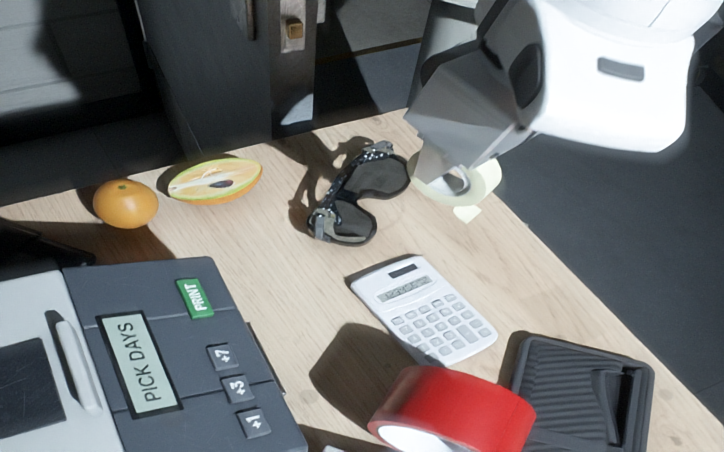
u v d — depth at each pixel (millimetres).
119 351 386
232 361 407
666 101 284
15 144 1765
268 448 379
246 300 550
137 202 550
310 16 619
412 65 2113
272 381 413
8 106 1655
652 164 1929
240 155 650
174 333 410
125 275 427
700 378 1511
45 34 1521
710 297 1654
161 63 1529
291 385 508
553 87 269
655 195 1853
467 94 335
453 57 355
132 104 1816
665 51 291
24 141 1772
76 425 352
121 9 1541
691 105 2111
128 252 569
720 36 1940
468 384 426
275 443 383
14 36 1493
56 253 546
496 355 539
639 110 278
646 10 269
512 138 358
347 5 2282
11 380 361
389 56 2131
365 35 2188
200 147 1419
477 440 406
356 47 2144
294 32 617
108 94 1755
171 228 589
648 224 1785
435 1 942
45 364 368
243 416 384
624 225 1775
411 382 440
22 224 578
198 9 890
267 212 609
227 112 968
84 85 1696
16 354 370
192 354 404
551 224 1755
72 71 1642
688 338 1574
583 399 504
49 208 591
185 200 582
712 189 1887
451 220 622
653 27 277
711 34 302
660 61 289
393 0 2325
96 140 1798
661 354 1541
